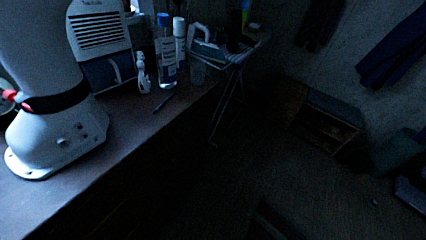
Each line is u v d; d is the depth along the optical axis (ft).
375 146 5.424
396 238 3.990
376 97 4.811
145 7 1.998
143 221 2.322
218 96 6.654
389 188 4.994
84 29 1.408
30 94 1.028
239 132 5.682
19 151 1.057
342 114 4.750
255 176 4.585
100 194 1.347
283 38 5.554
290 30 5.321
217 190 4.144
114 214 1.639
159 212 2.723
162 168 2.111
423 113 4.379
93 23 1.441
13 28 0.779
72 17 1.309
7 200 1.017
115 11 1.540
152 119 1.671
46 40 0.896
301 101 5.205
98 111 1.401
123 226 1.897
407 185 4.845
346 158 5.212
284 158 5.186
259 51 6.263
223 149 5.069
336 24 4.584
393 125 4.881
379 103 4.835
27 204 1.018
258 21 5.777
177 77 2.292
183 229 3.453
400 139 4.472
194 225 3.534
